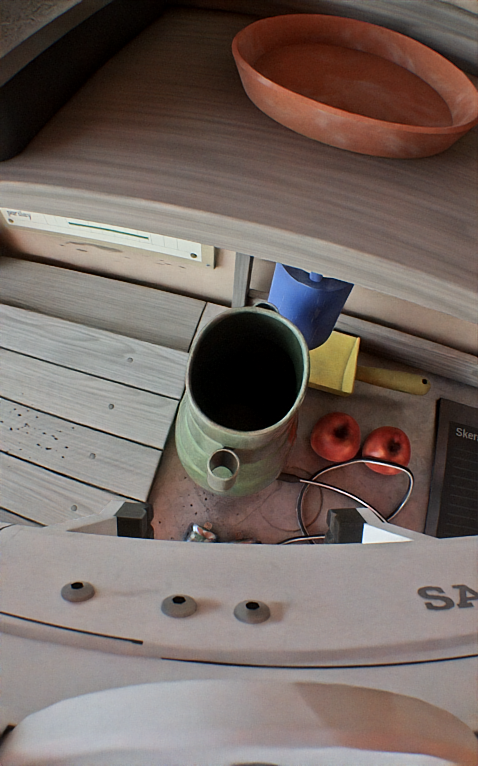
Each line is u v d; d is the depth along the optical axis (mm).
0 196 160
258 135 167
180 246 563
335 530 122
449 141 159
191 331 643
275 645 51
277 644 51
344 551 81
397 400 621
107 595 61
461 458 584
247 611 57
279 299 440
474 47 202
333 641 51
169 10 230
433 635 51
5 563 66
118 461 542
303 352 331
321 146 167
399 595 63
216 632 54
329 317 444
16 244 674
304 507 554
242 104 177
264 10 224
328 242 145
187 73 188
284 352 380
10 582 60
